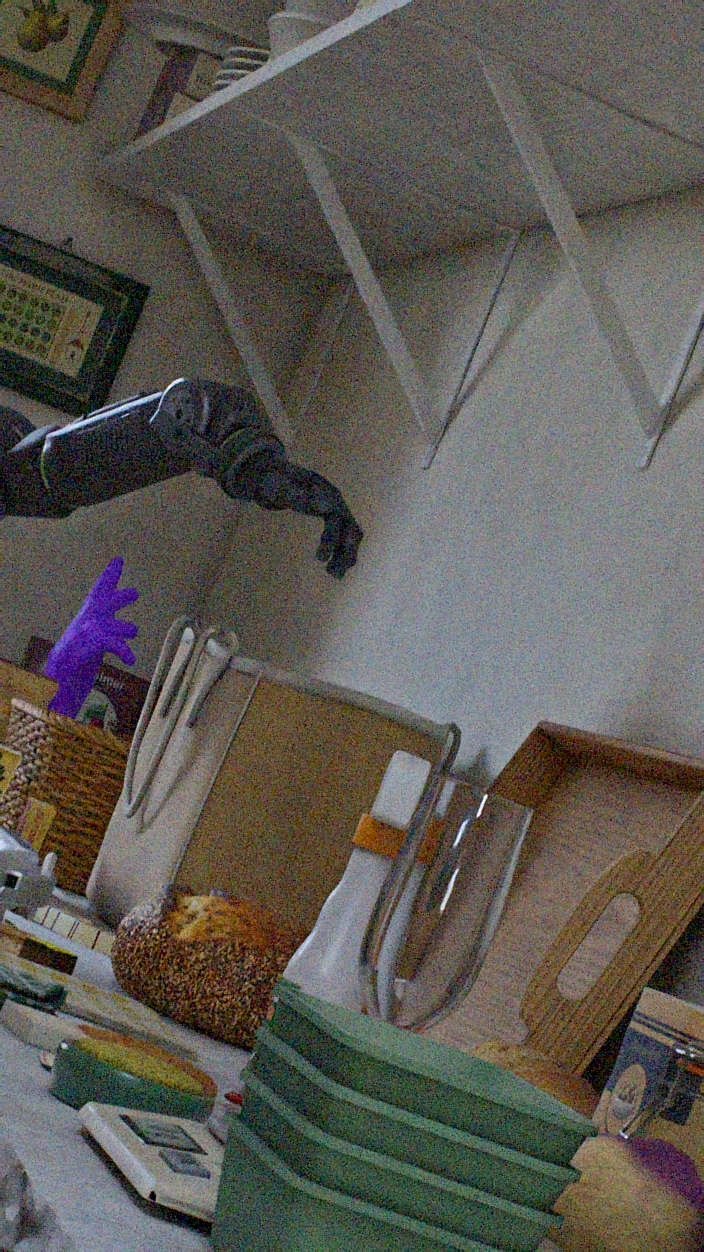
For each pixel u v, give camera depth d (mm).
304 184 3836
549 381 3267
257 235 4357
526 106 2836
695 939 2353
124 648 3725
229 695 2937
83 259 4395
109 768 3275
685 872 2297
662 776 2493
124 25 4408
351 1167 1228
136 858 2985
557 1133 1245
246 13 4444
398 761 2016
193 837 2878
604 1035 2290
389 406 3876
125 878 2996
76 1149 1499
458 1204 1238
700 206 3010
